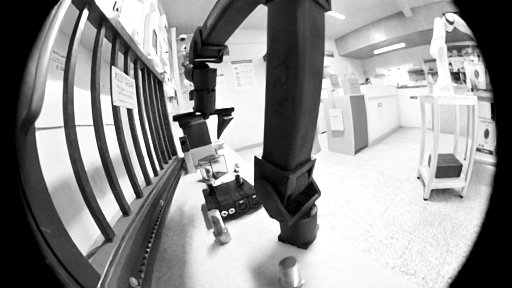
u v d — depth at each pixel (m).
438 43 0.280
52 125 0.113
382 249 0.451
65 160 0.157
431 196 0.523
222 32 0.230
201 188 0.480
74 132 0.090
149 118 0.425
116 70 0.204
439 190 0.500
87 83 0.263
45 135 0.087
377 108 1.846
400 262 0.309
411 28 1.475
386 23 2.076
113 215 0.309
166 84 1.152
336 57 4.131
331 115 1.934
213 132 3.159
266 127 0.174
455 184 0.321
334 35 3.699
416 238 0.360
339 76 4.219
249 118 3.387
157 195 0.296
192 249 0.211
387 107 1.994
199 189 0.474
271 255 0.186
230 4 0.163
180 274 0.152
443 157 0.510
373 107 1.795
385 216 0.654
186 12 1.892
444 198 0.404
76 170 0.088
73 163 0.086
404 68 2.862
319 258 0.157
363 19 2.443
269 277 0.146
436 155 0.469
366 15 2.213
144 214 0.210
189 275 0.152
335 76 4.063
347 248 0.155
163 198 0.293
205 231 0.263
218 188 0.370
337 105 1.818
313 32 0.114
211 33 0.224
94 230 0.190
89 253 0.116
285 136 0.155
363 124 1.758
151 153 0.377
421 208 0.510
